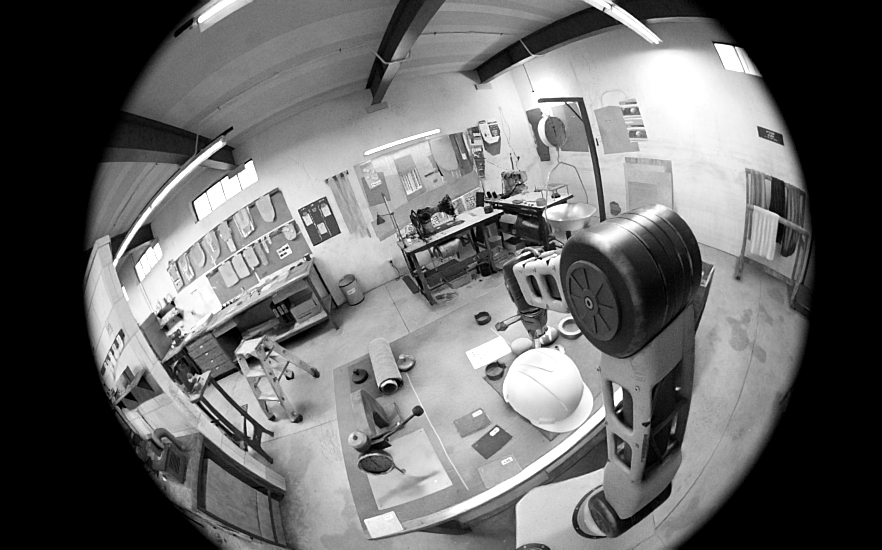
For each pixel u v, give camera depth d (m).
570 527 0.239
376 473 0.425
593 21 1.278
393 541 0.700
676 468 0.110
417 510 0.409
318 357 2.603
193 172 1.934
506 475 0.460
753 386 0.444
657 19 0.609
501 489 0.426
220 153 1.970
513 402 0.608
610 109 2.477
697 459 0.459
